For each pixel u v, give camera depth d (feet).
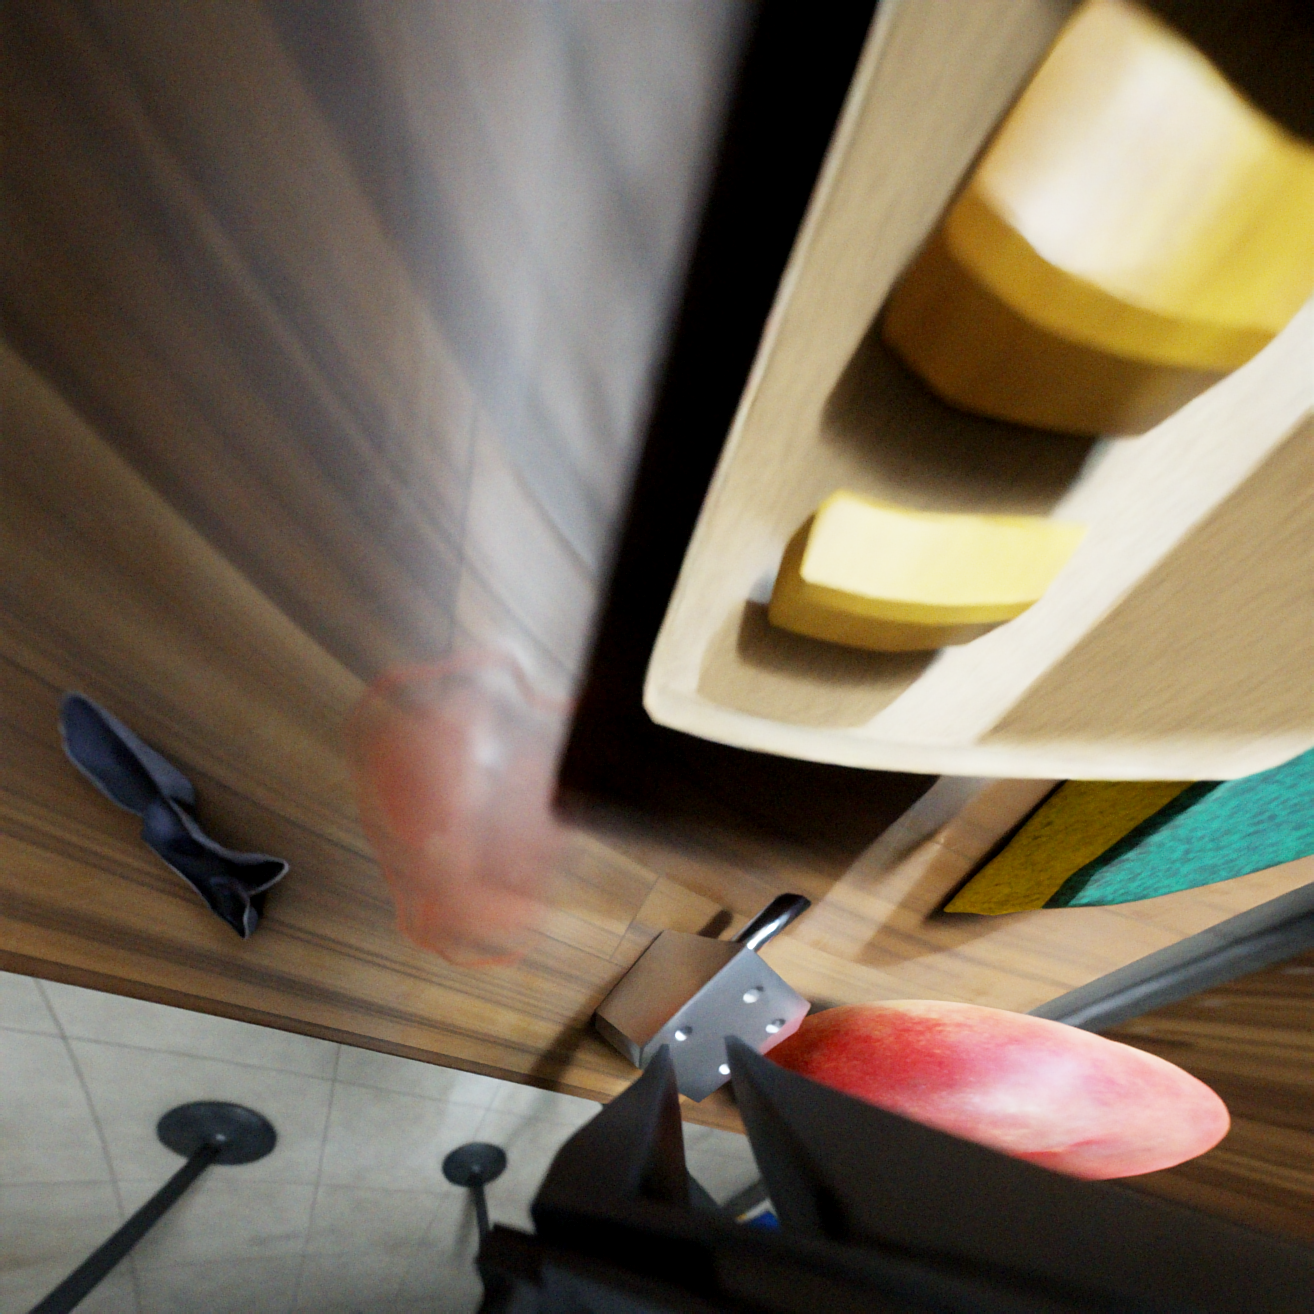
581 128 0.261
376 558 0.291
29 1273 4.202
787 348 0.295
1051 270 0.284
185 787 0.322
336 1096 3.478
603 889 0.441
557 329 0.275
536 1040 0.570
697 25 0.261
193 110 0.248
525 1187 5.100
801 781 0.417
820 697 0.380
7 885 0.368
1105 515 0.371
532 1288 0.176
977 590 0.338
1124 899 0.483
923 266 0.280
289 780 0.339
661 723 0.362
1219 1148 3.787
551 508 0.295
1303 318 0.352
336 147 0.252
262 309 0.261
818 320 0.294
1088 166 0.275
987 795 0.470
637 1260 0.182
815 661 0.366
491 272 0.266
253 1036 2.943
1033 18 0.282
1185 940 3.933
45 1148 3.305
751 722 0.358
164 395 0.267
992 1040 0.456
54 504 0.279
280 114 0.249
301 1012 0.473
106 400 0.267
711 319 0.286
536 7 0.252
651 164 0.267
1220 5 0.297
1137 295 0.297
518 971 0.489
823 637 0.346
